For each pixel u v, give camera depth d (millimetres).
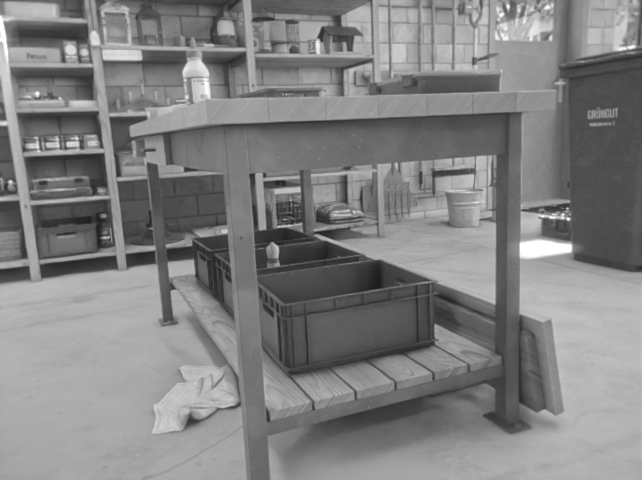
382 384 1225
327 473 1225
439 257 3218
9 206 3475
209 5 3727
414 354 1379
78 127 3555
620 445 1285
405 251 3423
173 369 1823
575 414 1425
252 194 3987
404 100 1080
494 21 4616
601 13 5043
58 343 2125
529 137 5146
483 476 1191
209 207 3946
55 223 3479
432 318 1408
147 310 2480
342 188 4323
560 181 5367
